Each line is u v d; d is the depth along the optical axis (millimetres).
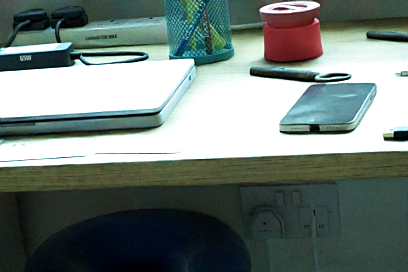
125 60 1419
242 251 1367
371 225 1669
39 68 1425
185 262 1388
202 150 1026
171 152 1030
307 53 1333
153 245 1424
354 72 1253
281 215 1682
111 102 1148
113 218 1444
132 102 1139
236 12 1613
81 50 1541
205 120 1124
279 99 1173
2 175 1045
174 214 1441
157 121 1115
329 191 1656
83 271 1331
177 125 1117
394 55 1314
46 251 1366
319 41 1347
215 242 1363
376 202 1657
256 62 1353
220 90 1237
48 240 1402
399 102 1113
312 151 988
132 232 1429
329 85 1171
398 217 1657
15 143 1116
